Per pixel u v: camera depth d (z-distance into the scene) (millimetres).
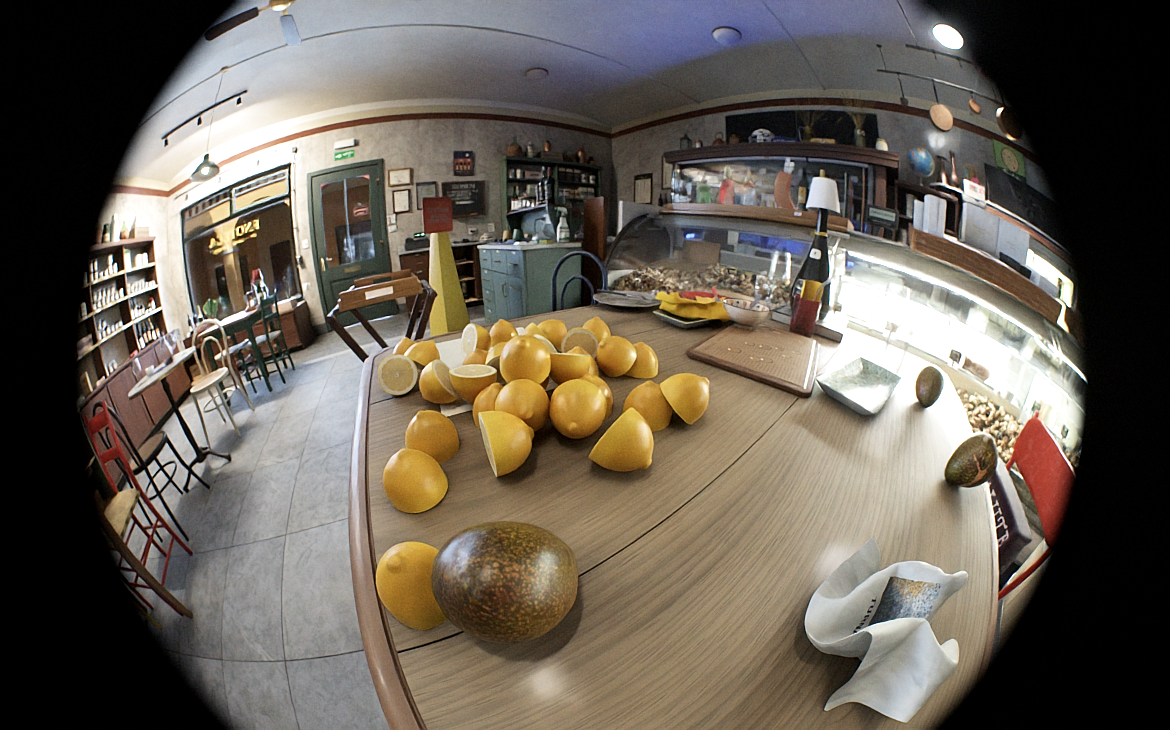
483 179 3797
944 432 247
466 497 239
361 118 2360
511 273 2049
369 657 98
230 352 1505
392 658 103
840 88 1393
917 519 149
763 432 316
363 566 159
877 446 261
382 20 900
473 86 2698
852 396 365
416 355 405
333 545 776
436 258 1789
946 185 825
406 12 924
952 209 927
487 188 3894
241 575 457
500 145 3683
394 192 3152
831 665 79
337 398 1757
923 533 132
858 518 180
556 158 4034
